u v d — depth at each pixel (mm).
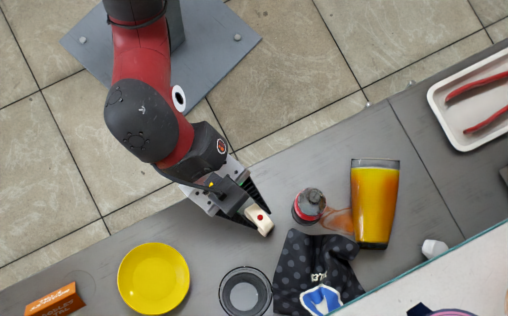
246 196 1222
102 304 1426
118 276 1413
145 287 1428
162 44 1255
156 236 1448
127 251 1443
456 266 867
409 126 1492
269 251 1447
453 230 1460
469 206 1468
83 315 1422
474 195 1472
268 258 1445
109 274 1435
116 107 1168
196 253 1444
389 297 860
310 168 1475
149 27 1231
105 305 1426
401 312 857
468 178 1477
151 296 1426
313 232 1455
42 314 1382
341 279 1412
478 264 868
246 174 1340
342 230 1456
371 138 1487
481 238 872
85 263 1438
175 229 1451
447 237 1458
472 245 871
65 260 1438
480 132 1492
